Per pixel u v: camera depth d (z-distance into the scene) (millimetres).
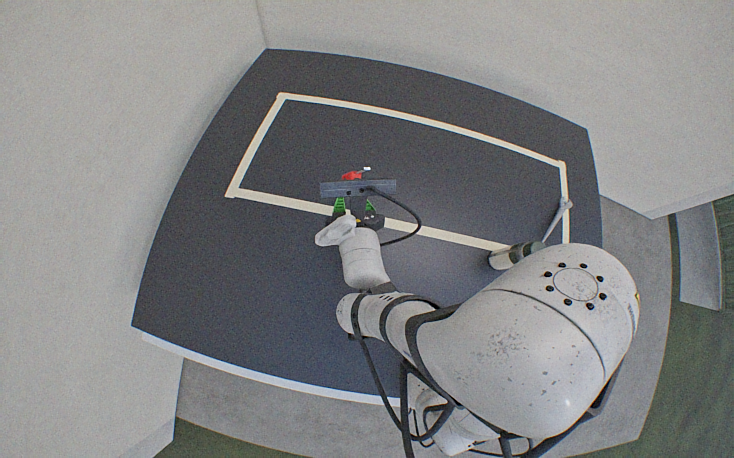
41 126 315
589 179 872
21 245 336
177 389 1175
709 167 880
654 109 799
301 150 791
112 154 570
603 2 468
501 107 913
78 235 519
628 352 1439
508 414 83
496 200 802
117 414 667
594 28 594
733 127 550
